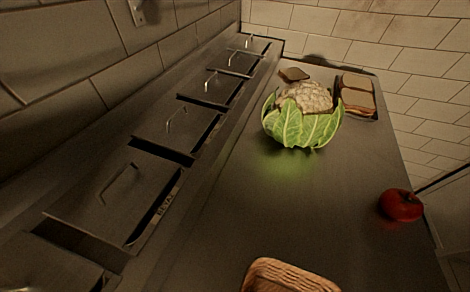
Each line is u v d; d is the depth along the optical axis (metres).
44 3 0.266
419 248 0.363
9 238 0.275
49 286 0.236
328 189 0.437
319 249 0.350
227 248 0.343
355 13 0.782
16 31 0.250
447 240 1.025
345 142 0.544
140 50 0.428
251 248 0.345
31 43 0.264
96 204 0.303
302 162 0.487
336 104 0.659
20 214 0.297
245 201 0.407
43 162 0.304
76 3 0.297
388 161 0.504
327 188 0.438
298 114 0.417
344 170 0.476
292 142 0.463
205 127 0.438
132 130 0.430
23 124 0.280
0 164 0.272
